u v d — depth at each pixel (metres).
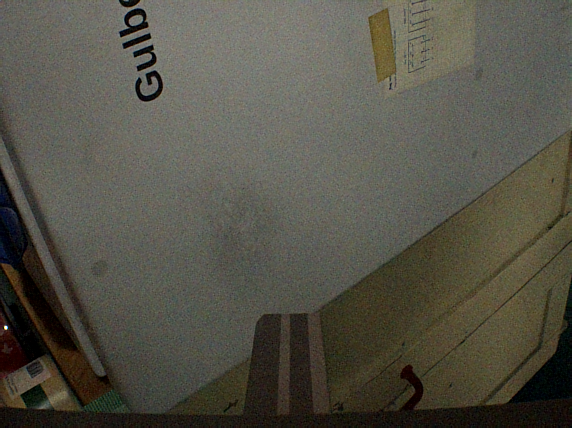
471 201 0.519
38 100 0.255
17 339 0.637
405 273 0.660
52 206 0.281
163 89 0.293
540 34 0.493
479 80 0.458
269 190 0.363
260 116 0.338
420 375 0.765
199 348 0.377
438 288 0.720
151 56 0.282
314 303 0.432
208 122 0.318
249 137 0.339
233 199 0.349
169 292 0.345
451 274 0.728
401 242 0.472
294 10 0.324
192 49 0.295
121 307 0.327
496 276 0.797
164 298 0.344
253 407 0.099
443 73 0.420
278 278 0.398
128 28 0.269
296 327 0.133
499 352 0.934
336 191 0.401
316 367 0.113
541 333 1.028
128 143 0.293
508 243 0.800
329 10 0.339
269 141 0.349
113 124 0.284
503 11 0.446
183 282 0.349
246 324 0.396
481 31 0.437
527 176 0.763
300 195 0.382
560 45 0.522
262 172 0.355
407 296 0.681
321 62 0.350
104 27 0.262
